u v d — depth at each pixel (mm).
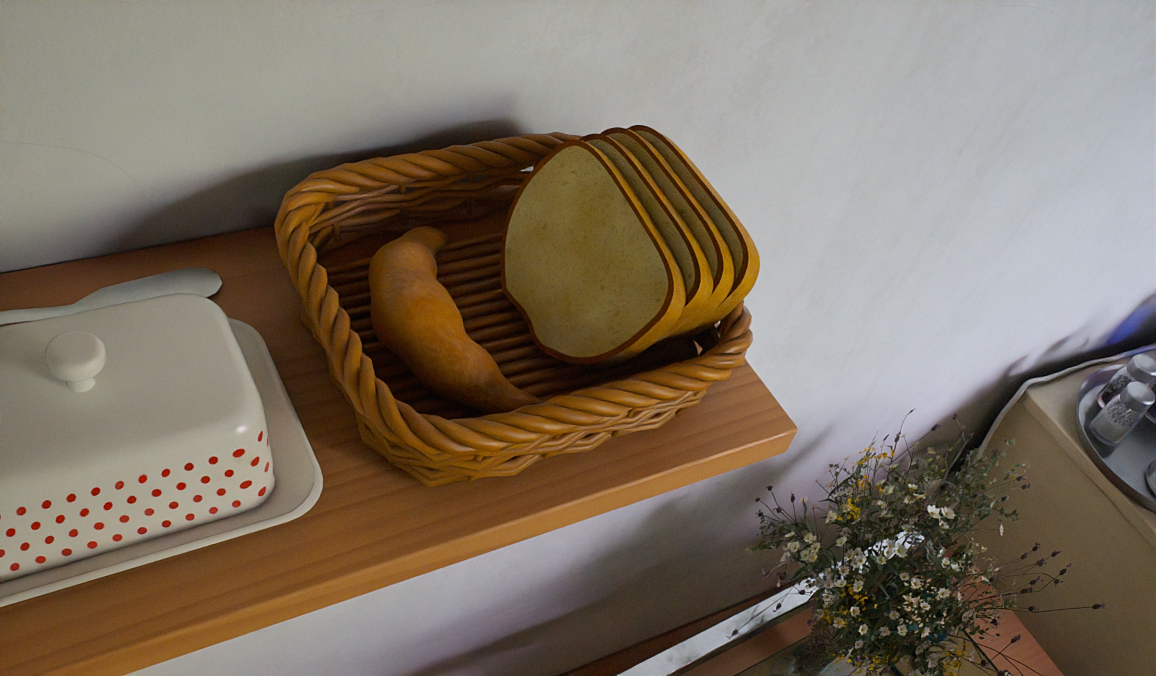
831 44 731
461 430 479
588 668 1422
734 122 744
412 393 543
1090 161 1033
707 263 544
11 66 482
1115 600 1315
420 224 624
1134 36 904
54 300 552
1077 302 1286
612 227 557
